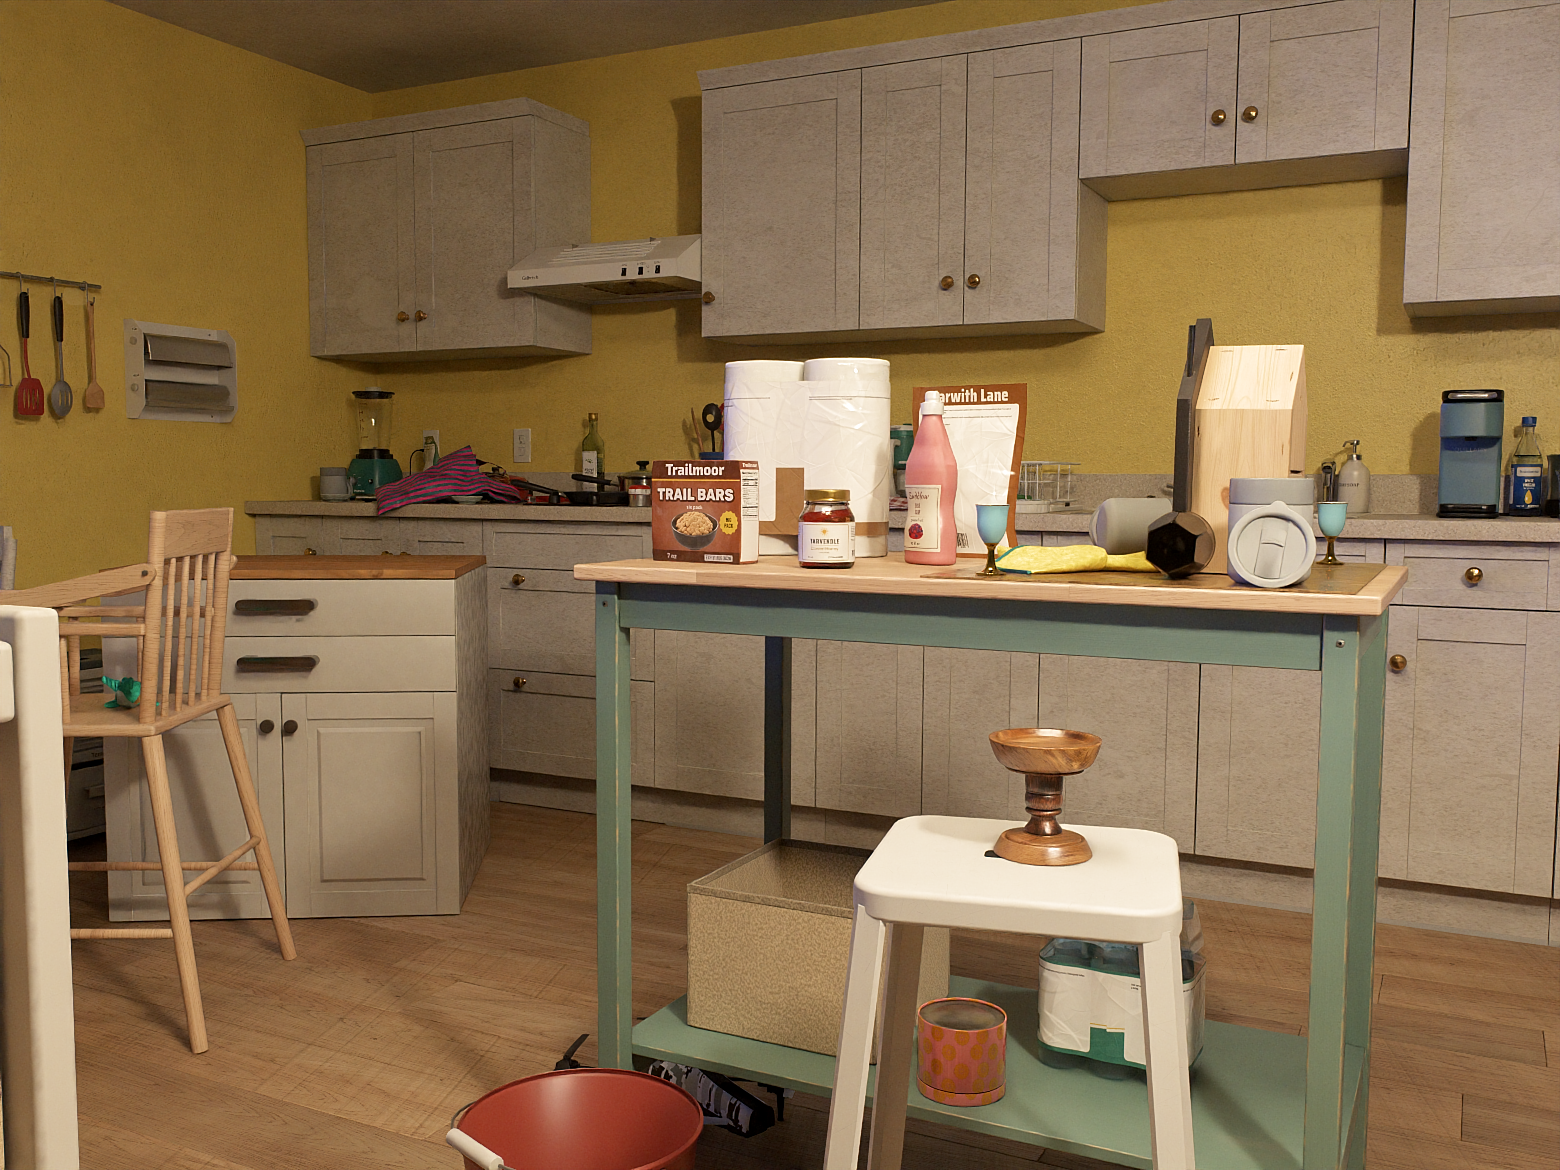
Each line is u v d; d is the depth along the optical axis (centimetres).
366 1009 258.7
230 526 270.3
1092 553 163.5
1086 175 349.4
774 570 168.1
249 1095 222.6
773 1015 184.1
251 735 307.4
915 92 369.0
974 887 116.2
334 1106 218.9
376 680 308.5
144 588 274.1
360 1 397.6
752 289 395.3
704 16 409.1
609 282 411.1
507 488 429.2
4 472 377.0
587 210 453.0
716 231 398.3
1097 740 124.8
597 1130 171.5
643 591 175.7
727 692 378.6
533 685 407.6
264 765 307.6
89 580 236.4
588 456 448.5
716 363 437.9
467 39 431.6
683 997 201.1
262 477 456.9
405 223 449.7
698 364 440.9
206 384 434.9
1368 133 319.5
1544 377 334.9
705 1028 189.2
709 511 180.7
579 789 410.7
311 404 474.6
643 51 441.8
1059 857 122.9
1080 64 348.4
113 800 305.3
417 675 309.2
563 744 405.2
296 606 301.9
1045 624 152.2
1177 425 159.1
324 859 310.4
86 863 280.8
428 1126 212.3
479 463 446.5
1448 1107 220.4
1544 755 289.5
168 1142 206.7
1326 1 321.5
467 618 329.6
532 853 366.6
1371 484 352.3
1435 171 313.8
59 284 389.2
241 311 446.3
